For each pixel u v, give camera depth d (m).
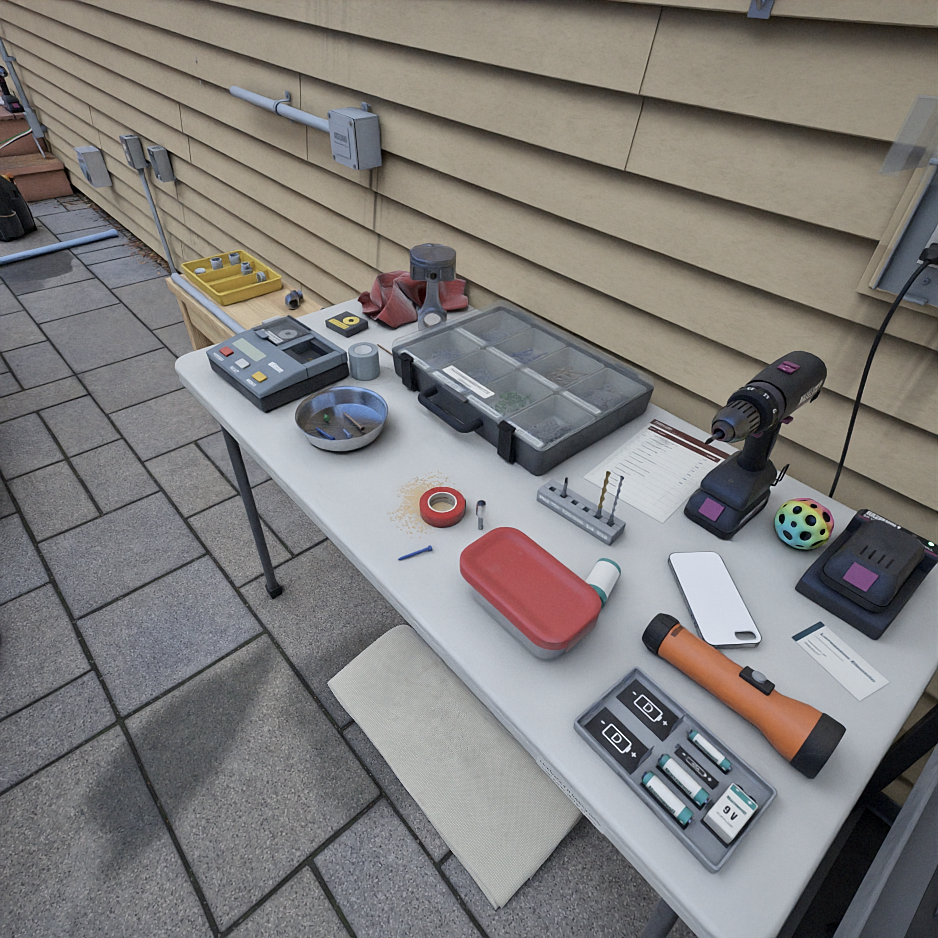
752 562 0.816
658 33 0.858
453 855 1.202
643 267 1.029
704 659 0.655
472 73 1.131
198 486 1.970
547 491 0.879
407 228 1.474
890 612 0.721
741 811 0.563
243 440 0.999
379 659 1.453
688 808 0.569
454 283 1.386
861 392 0.736
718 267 0.921
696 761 0.613
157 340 2.652
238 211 2.176
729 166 0.854
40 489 1.945
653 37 0.862
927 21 0.647
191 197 2.480
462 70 1.146
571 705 0.658
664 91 0.873
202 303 1.774
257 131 1.816
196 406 2.298
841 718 0.657
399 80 1.274
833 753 0.629
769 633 0.734
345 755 1.339
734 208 0.881
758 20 0.768
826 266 0.819
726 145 0.850
